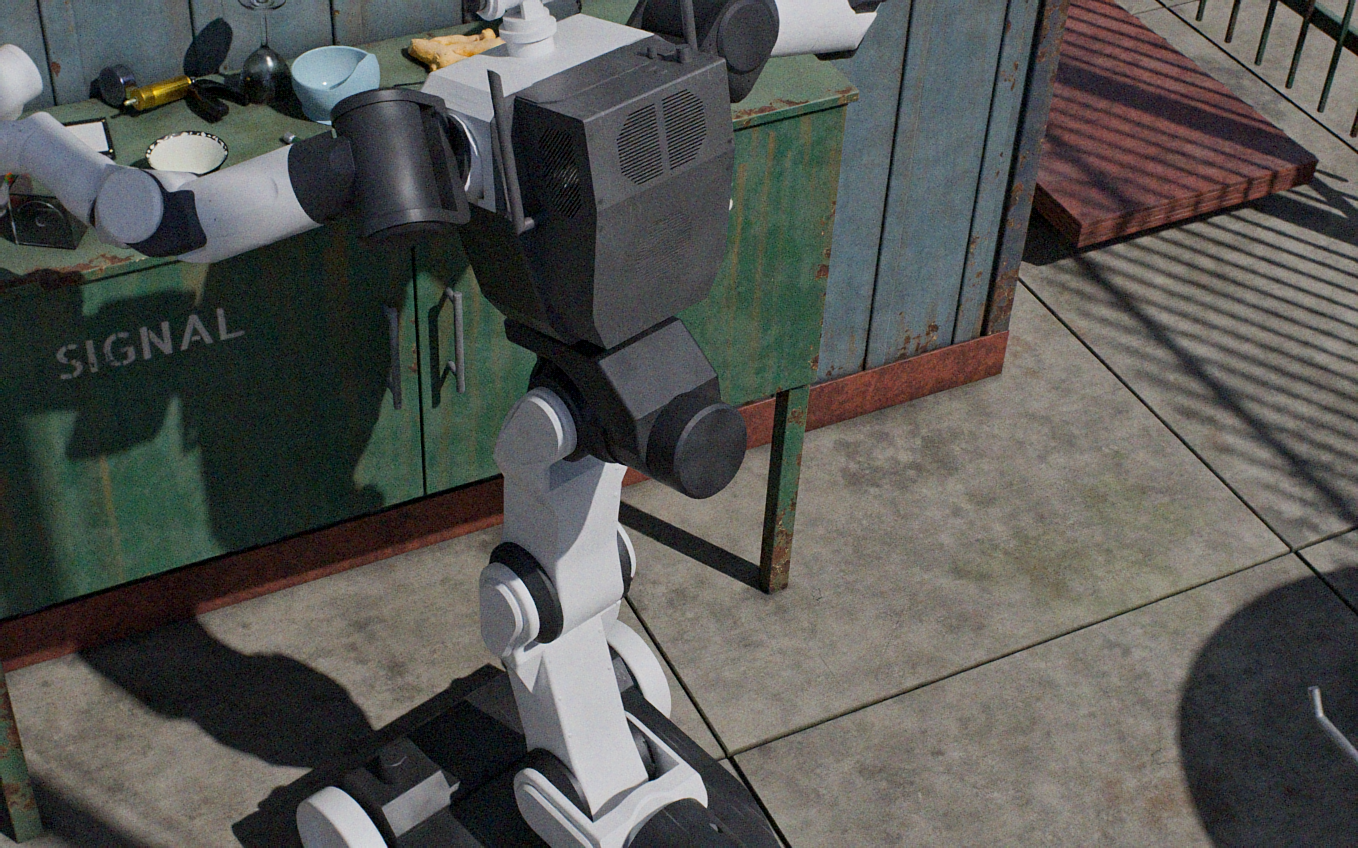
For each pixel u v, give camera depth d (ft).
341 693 10.848
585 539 8.368
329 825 9.413
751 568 11.715
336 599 11.382
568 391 7.618
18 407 8.367
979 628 11.424
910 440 12.652
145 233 6.939
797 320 10.192
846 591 11.605
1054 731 10.859
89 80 9.042
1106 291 13.962
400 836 9.418
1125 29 15.849
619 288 7.053
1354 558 12.001
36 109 9.009
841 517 12.082
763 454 12.490
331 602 11.362
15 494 8.626
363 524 11.396
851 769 10.596
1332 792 10.617
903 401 12.916
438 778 9.567
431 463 9.630
